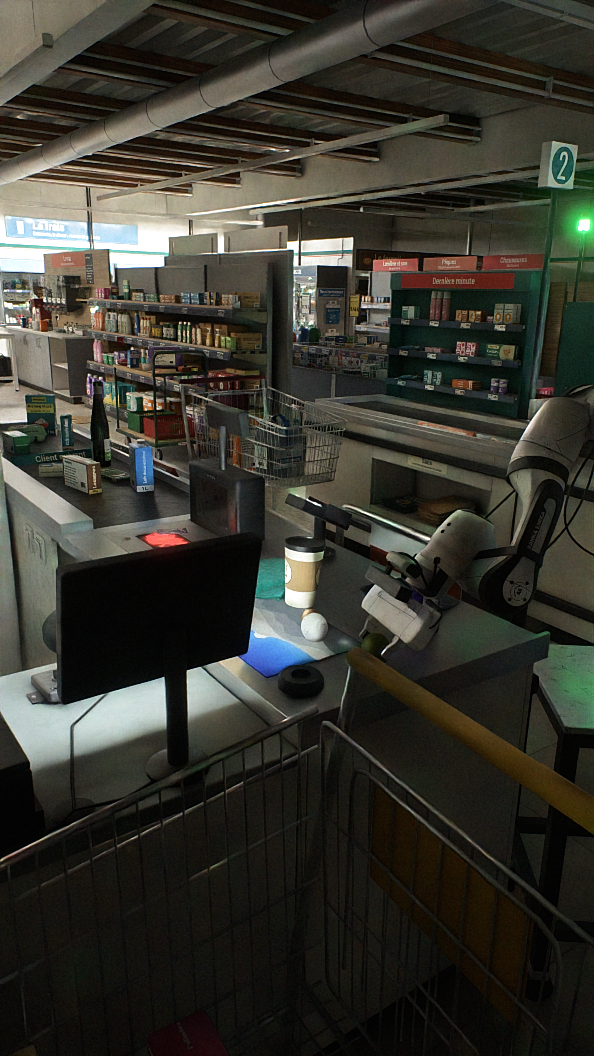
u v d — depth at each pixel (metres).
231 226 19.409
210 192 16.583
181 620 1.164
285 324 7.237
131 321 9.289
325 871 1.145
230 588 1.190
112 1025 1.181
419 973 1.663
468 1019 1.715
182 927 1.211
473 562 1.440
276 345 7.407
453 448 3.836
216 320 8.064
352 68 8.259
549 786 0.833
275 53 6.085
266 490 6.176
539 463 1.406
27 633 2.785
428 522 4.126
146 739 1.276
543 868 1.667
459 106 9.836
